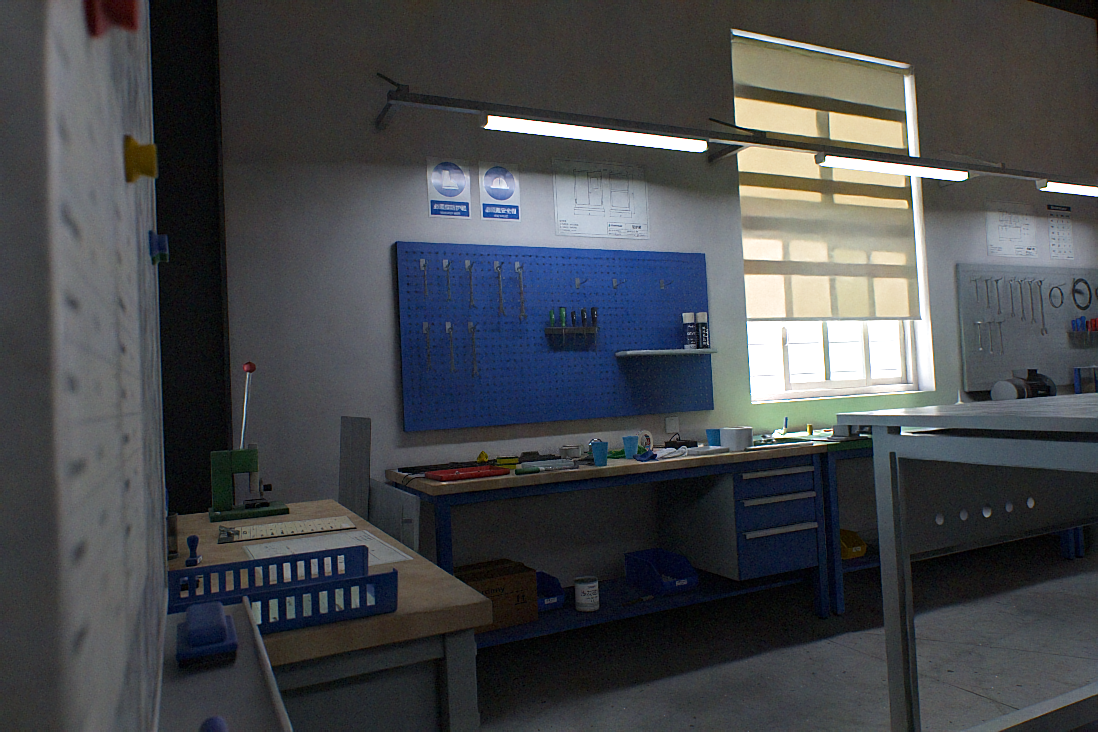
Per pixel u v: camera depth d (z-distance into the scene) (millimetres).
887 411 1951
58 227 182
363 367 3515
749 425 4479
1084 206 6061
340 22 3550
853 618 3685
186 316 3062
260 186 3359
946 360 5258
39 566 172
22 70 176
